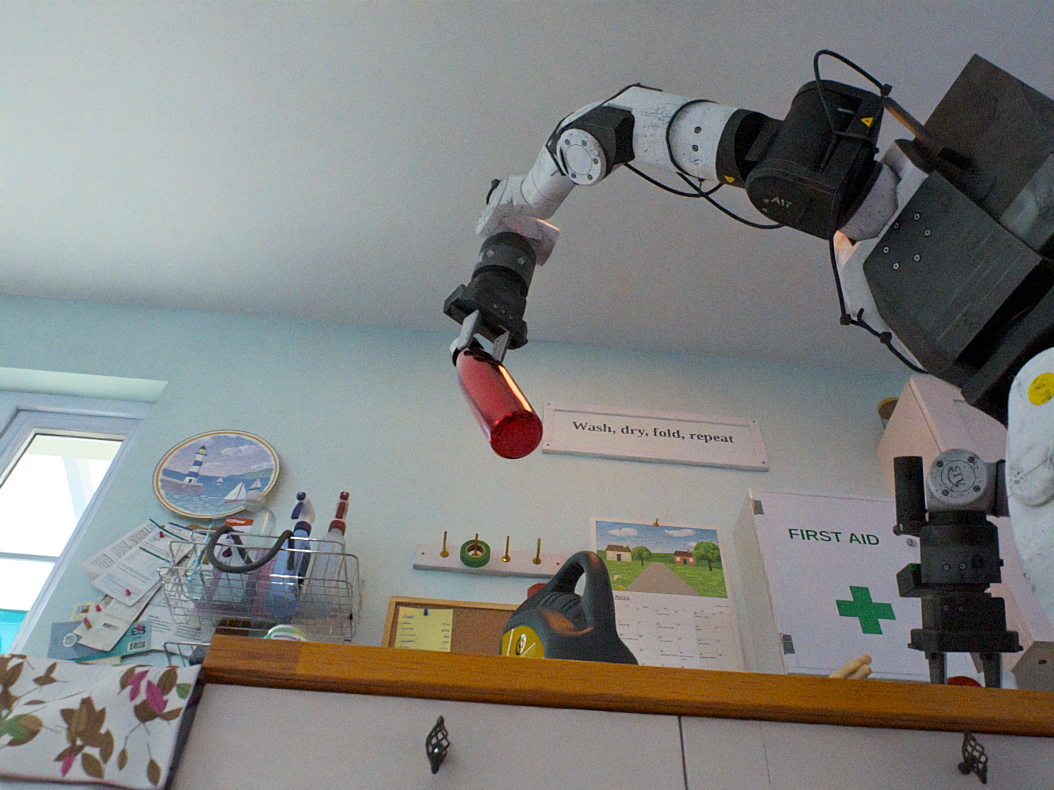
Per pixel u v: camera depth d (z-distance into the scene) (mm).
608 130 1099
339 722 892
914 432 2054
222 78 2018
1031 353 853
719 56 1970
